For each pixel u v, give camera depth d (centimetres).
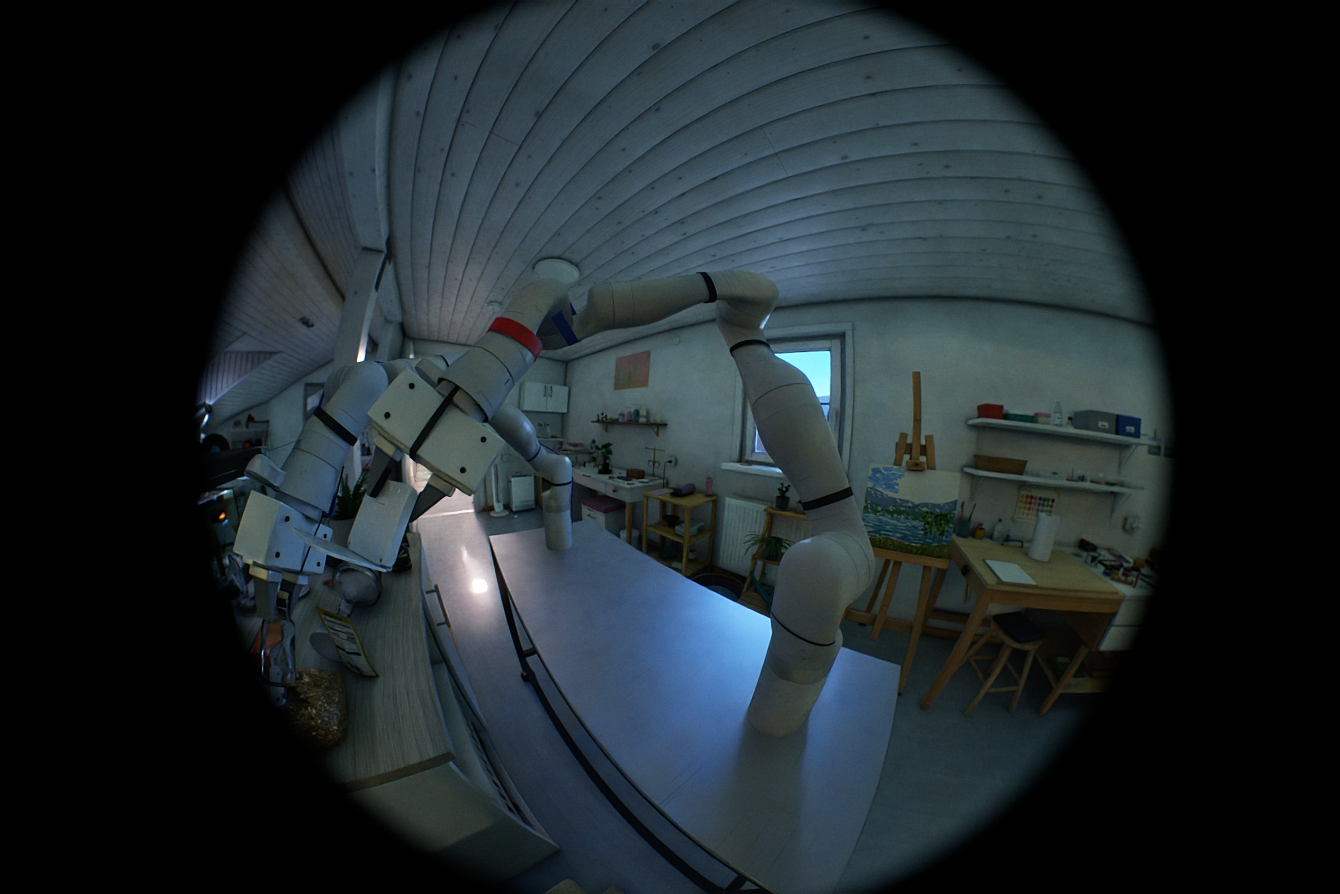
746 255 116.7
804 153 49.3
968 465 102.3
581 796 38.0
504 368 23.3
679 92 32.8
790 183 64.3
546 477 77.7
